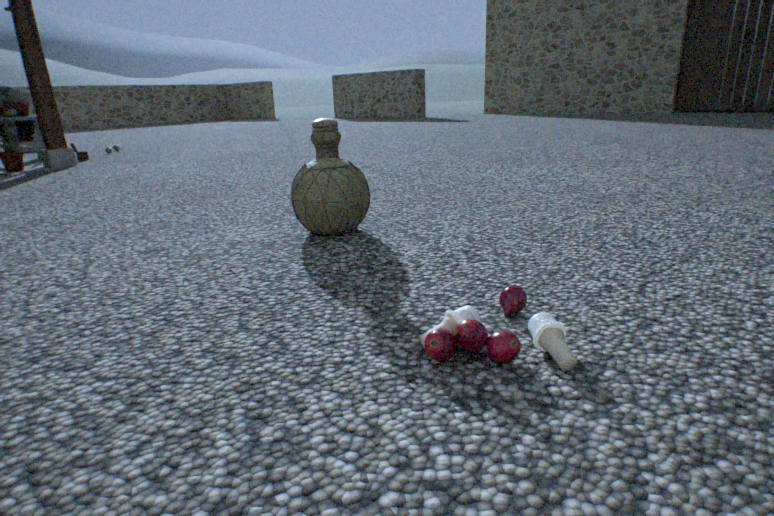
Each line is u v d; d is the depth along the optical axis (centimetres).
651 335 99.8
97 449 71.8
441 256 153.7
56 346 103.6
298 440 72.7
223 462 68.6
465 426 74.5
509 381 85.8
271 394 84.4
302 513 59.6
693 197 223.5
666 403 78.0
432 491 62.4
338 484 64.0
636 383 83.7
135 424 77.3
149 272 148.2
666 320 106.0
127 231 198.1
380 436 73.0
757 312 108.0
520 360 92.4
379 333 105.1
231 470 67.0
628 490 61.2
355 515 59.1
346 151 466.6
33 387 88.4
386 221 199.1
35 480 65.9
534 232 176.3
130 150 569.7
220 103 1564.4
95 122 1286.4
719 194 227.9
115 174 369.1
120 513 60.2
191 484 64.7
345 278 137.8
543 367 89.8
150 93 1385.3
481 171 318.5
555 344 89.9
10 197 287.3
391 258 153.5
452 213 208.7
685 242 158.9
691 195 227.8
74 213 236.1
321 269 145.8
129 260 160.5
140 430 75.8
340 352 97.7
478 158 383.0
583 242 162.8
